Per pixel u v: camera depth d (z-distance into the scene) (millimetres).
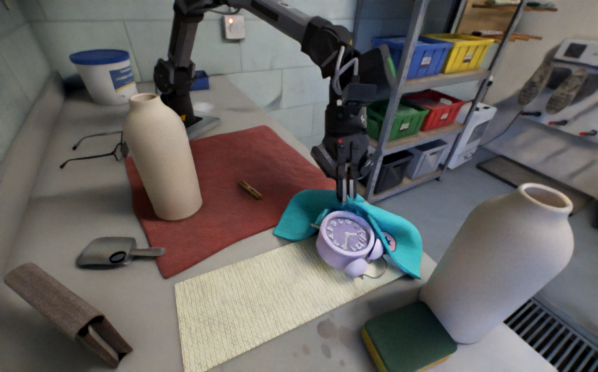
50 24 891
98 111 859
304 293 383
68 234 453
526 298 268
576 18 1915
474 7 1797
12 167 494
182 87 711
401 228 445
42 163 615
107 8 938
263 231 478
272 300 373
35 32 884
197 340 327
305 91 1544
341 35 426
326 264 425
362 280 405
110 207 510
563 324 1274
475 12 1858
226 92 1060
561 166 2213
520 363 325
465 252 282
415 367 289
